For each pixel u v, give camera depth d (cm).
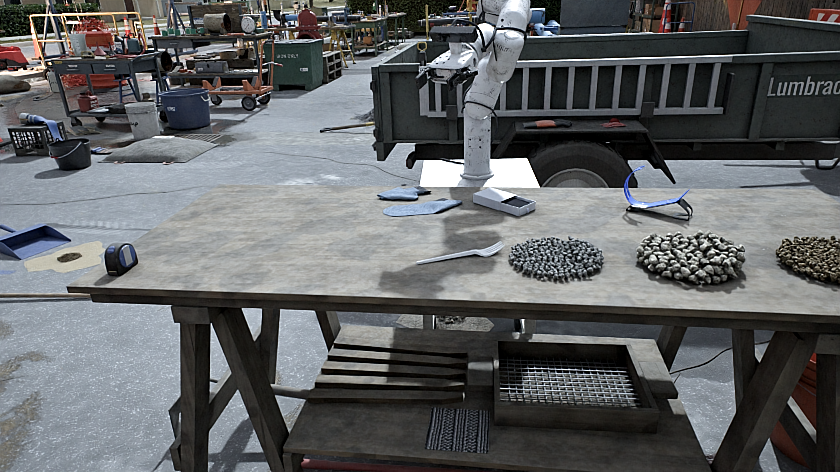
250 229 159.5
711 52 427.0
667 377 162.8
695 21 1200.8
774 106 294.9
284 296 124.5
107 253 134.0
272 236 154.3
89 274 136.6
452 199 176.8
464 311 122.7
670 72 295.2
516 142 316.8
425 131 324.1
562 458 144.6
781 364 123.0
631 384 170.3
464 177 205.7
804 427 155.2
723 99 293.2
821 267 122.4
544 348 180.4
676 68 294.1
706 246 127.9
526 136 317.4
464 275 129.1
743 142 327.4
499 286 123.7
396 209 169.6
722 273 120.7
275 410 153.4
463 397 167.2
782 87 291.0
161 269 137.7
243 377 143.0
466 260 136.3
